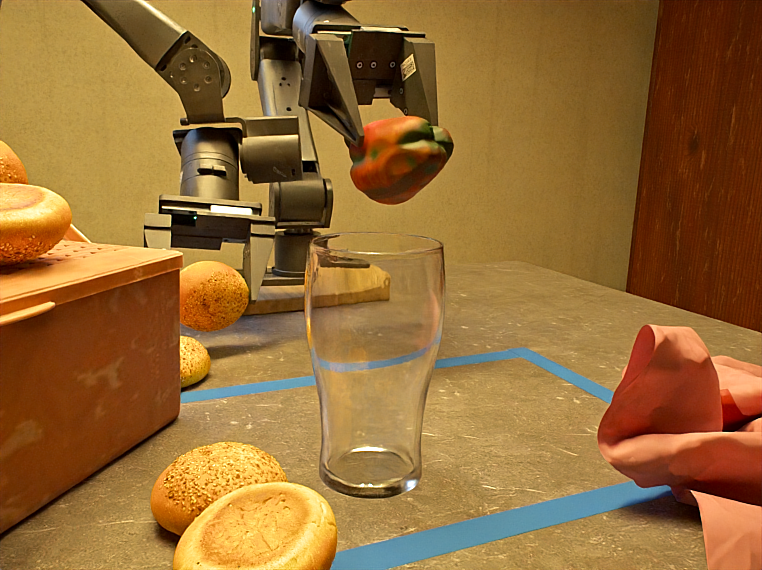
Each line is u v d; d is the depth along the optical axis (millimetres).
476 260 2104
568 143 2149
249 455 369
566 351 682
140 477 412
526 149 2090
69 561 331
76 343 381
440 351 670
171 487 350
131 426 437
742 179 1841
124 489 398
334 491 401
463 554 344
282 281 861
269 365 616
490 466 437
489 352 671
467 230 2067
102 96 1582
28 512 362
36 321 351
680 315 839
